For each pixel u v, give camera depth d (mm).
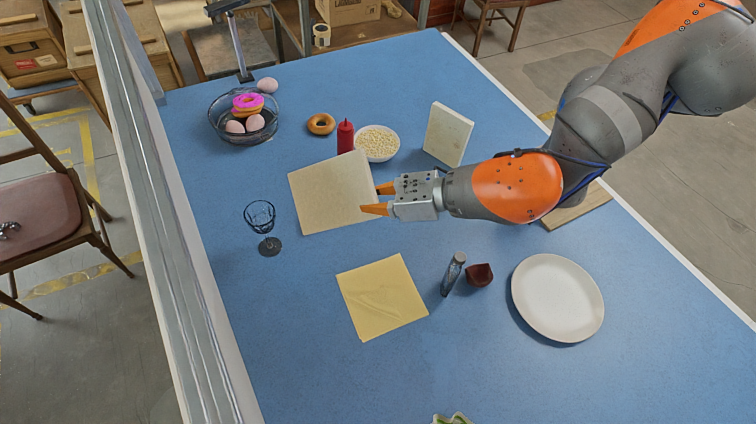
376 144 1350
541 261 1183
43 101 2596
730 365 1063
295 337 1005
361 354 995
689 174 2735
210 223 1176
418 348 1017
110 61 685
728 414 988
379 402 934
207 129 1397
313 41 2243
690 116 3123
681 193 2622
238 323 1012
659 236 1301
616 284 1177
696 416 978
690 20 622
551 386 990
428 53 1789
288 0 2535
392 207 769
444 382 973
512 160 678
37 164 2298
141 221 501
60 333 1771
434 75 1696
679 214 2512
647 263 1231
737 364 1066
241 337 993
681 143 2921
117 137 579
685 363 1054
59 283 1901
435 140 1359
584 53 3524
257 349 979
